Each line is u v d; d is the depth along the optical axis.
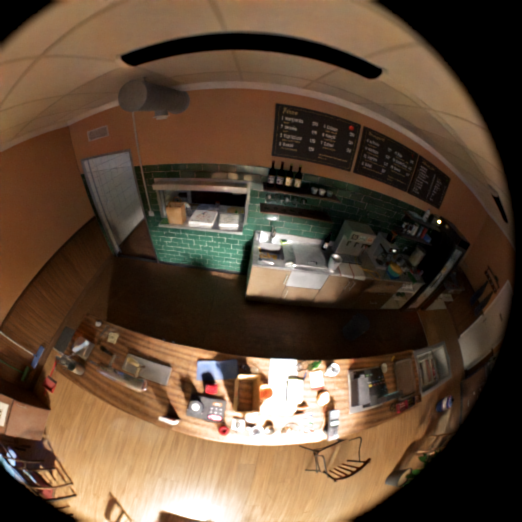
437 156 0.835
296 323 2.356
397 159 1.199
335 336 2.114
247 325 2.386
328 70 0.531
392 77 0.243
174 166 2.016
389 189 1.507
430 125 0.390
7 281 1.213
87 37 0.174
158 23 0.234
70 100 0.803
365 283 1.899
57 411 1.140
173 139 1.783
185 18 0.227
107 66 0.493
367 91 0.581
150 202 2.442
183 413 0.918
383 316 2.196
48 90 0.427
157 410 0.919
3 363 0.880
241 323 2.414
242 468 0.947
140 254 3.547
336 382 0.985
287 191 1.744
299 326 2.315
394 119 0.839
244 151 1.756
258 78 1.043
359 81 0.494
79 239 2.522
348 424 0.680
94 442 0.989
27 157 1.223
